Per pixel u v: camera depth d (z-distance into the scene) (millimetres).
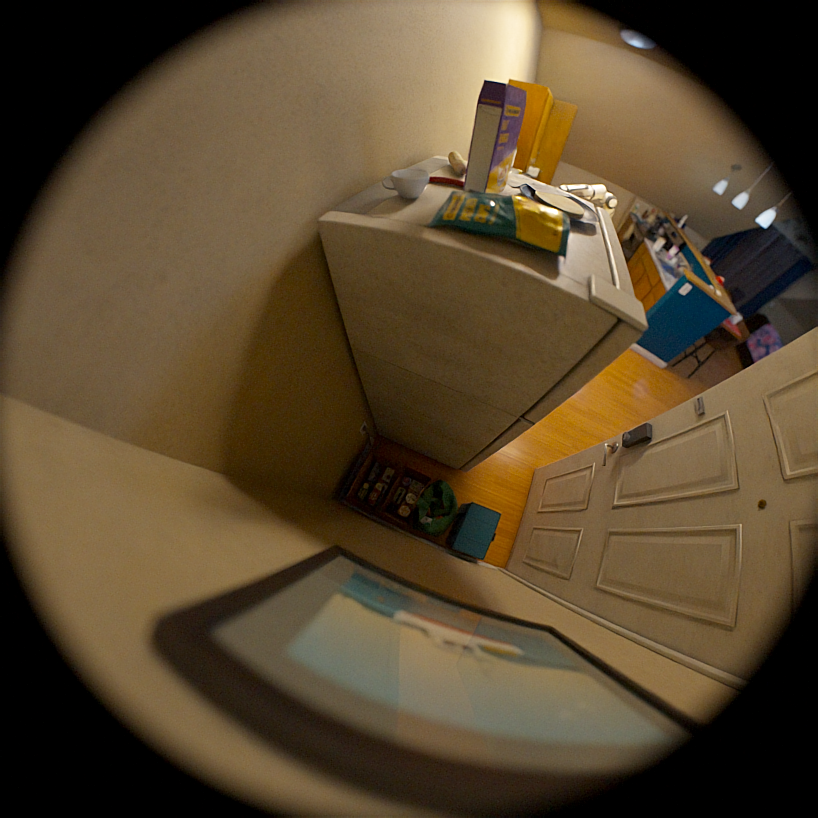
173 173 178
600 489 1019
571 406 2190
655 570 518
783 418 280
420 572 655
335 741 59
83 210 110
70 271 126
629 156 2009
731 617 237
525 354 562
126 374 243
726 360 2782
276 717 60
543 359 546
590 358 470
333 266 570
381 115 428
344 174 470
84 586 63
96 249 143
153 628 68
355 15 181
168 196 191
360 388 1274
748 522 303
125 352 232
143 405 286
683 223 2450
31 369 114
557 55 1097
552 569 1079
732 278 2540
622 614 544
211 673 65
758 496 300
